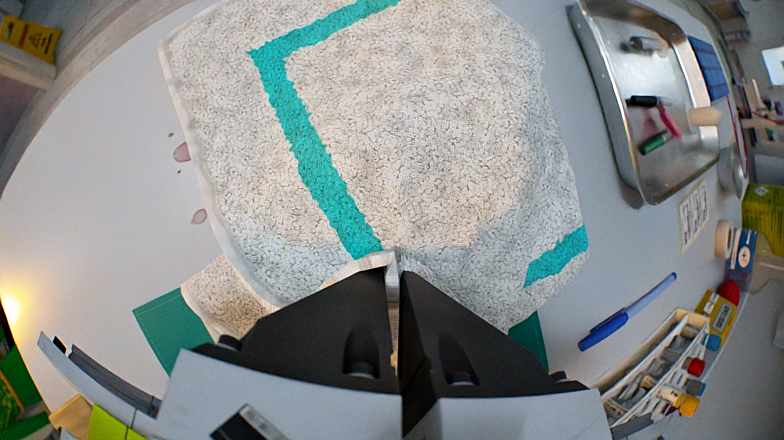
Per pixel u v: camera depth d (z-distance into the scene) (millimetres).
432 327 82
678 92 210
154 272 144
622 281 203
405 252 143
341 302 85
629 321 210
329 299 85
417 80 135
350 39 146
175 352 145
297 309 76
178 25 133
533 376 65
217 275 132
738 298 203
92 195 131
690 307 239
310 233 135
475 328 85
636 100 182
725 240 222
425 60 140
